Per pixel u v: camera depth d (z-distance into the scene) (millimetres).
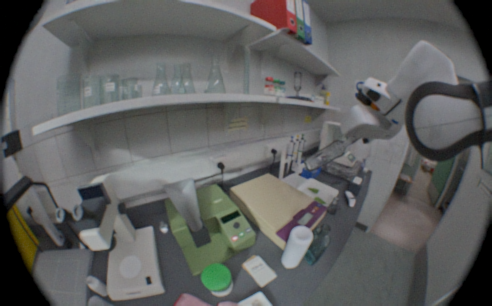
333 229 490
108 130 370
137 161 484
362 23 756
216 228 471
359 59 974
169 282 263
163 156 561
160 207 563
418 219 911
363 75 1002
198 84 573
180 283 272
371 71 914
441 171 939
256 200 617
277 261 383
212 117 667
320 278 290
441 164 981
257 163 957
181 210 413
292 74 944
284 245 414
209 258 373
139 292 174
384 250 811
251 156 835
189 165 606
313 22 955
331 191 746
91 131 312
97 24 136
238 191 684
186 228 385
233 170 842
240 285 297
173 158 566
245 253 421
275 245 454
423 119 68
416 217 968
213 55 567
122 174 411
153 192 560
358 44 912
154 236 410
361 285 576
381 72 827
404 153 788
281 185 737
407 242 716
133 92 404
